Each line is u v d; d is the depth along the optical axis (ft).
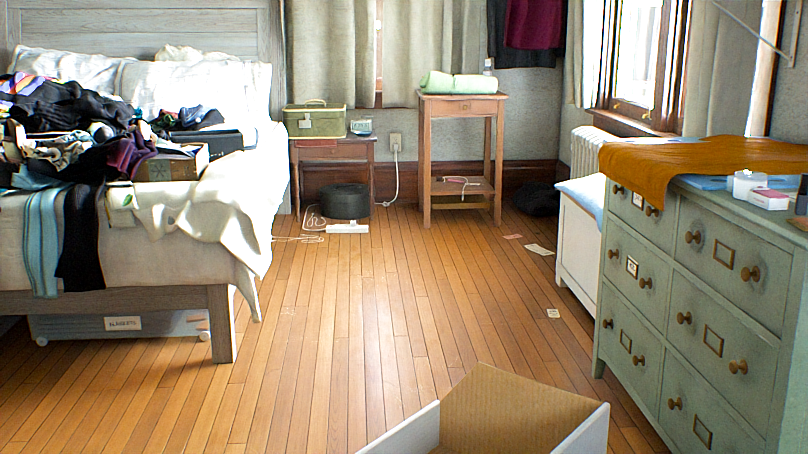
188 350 8.987
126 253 8.006
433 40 15.031
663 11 10.410
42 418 7.466
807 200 4.677
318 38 14.898
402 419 7.425
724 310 5.258
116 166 8.060
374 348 9.025
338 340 9.253
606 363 8.615
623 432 7.180
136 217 7.984
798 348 4.425
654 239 6.473
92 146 8.472
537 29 14.537
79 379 8.272
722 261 5.241
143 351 8.964
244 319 9.909
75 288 7.849
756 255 4.819
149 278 8.086
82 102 9.749
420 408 7.633
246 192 8.168
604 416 5.661
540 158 16.207
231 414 7.529
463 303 10.441
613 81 12.956
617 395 7.883
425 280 11.362
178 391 7.998
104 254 7.983
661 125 10.593
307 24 14.523
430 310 10.194
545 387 6.065
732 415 5.171
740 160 6.273
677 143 7.222
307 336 9.374
